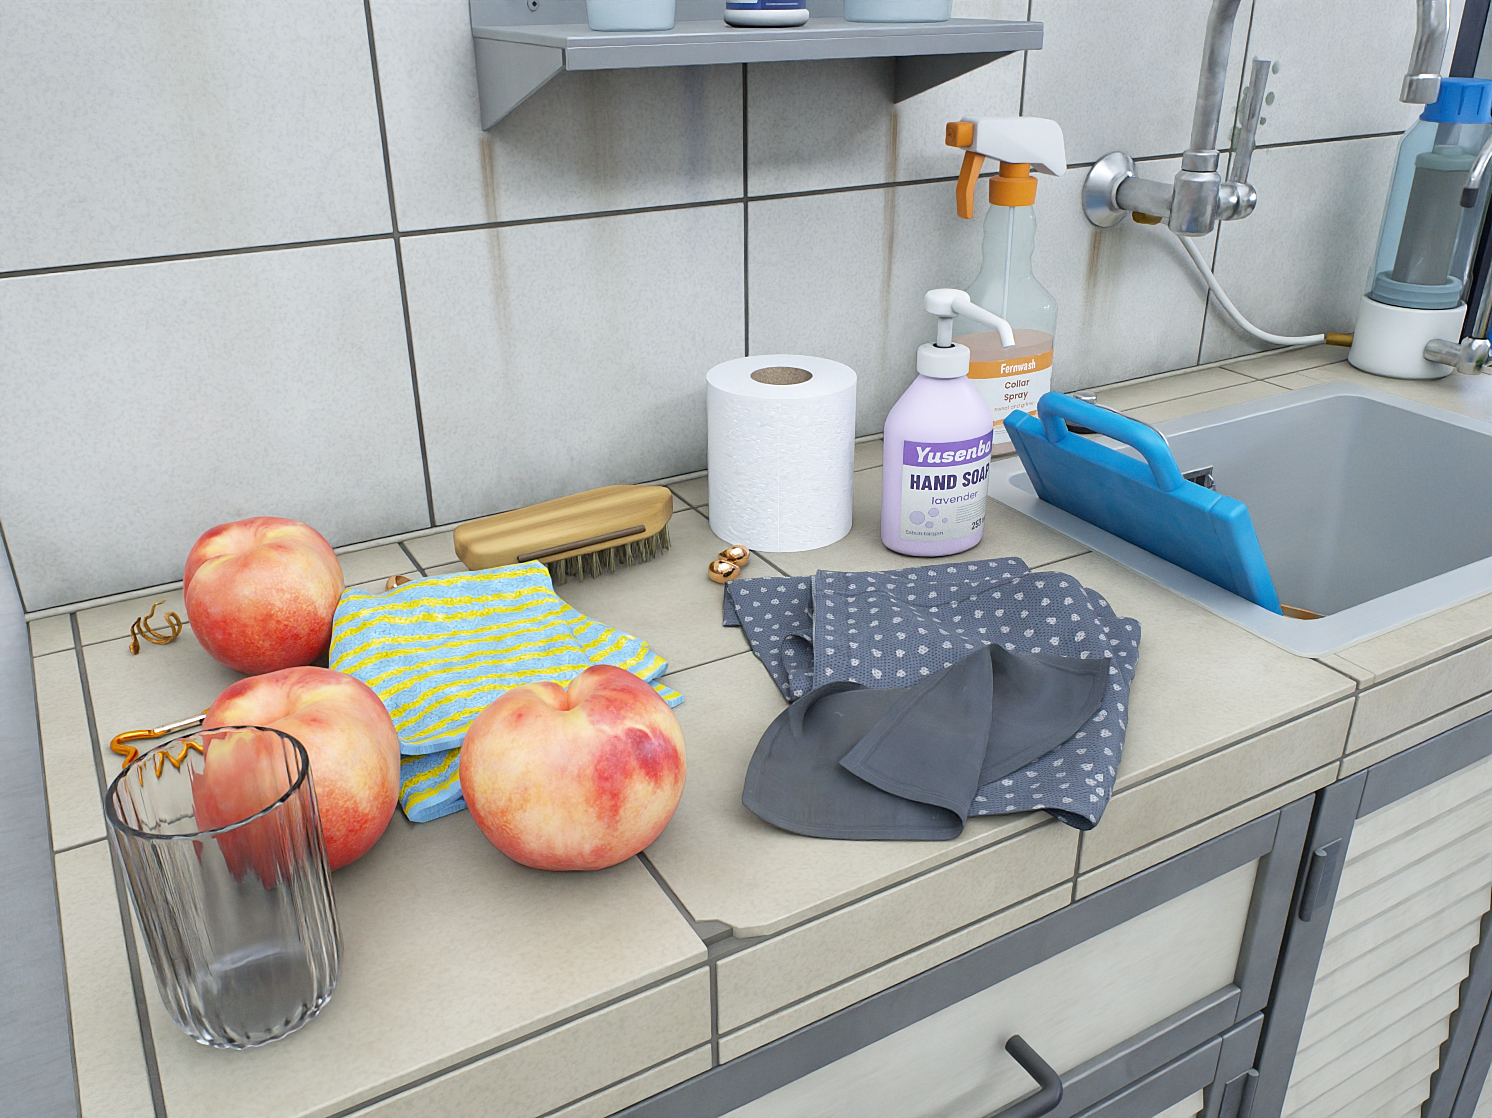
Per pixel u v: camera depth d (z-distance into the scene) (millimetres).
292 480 793
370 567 807
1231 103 1086
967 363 777
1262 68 955
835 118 894
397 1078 437
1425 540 1090
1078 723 610
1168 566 800
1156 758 609
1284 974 769
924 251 978
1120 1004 694
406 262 778
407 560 816
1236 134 1101
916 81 886
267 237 732
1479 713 759
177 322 725
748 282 909
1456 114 1077
